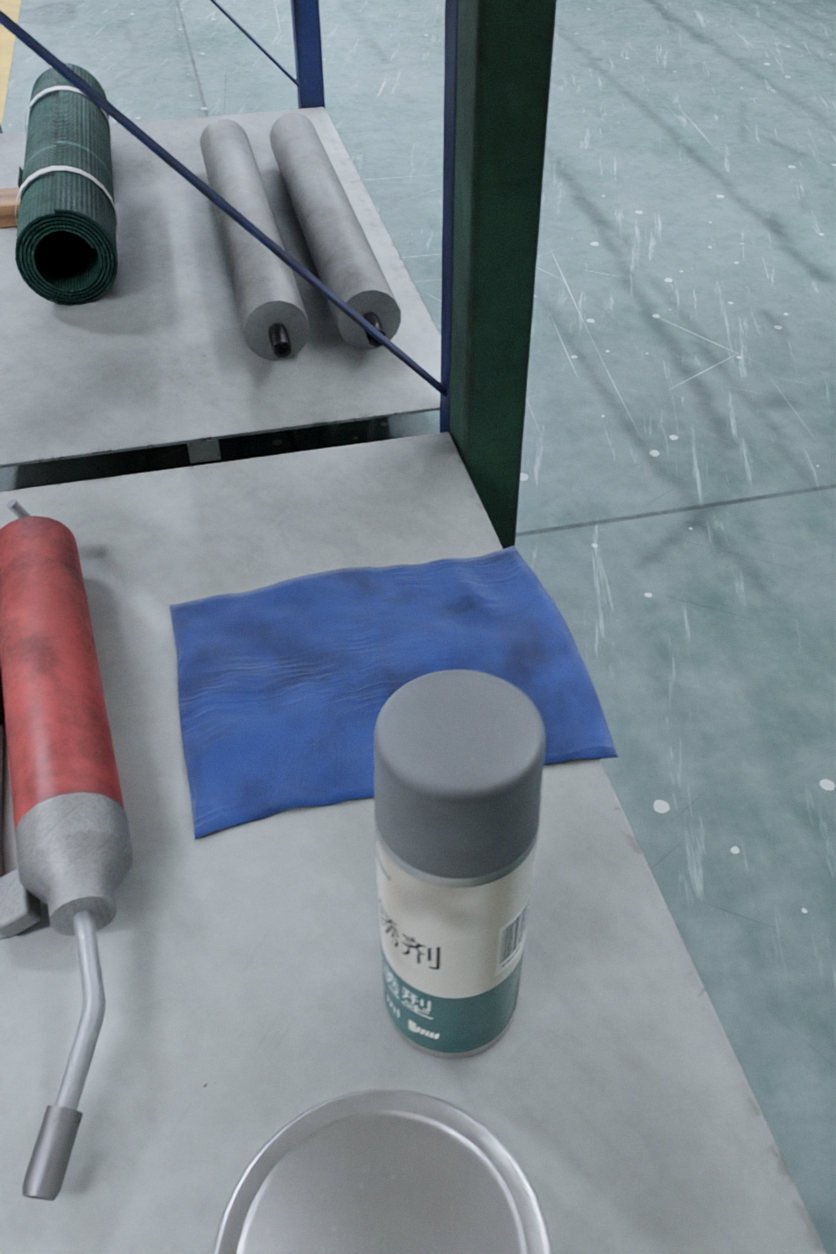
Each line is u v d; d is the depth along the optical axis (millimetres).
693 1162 459
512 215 720
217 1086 484
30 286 1187
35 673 599
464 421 829
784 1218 443
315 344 1144
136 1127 471
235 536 776
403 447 859
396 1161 344
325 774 610
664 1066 490
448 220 896
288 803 593
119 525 787
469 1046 487
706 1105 477
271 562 755
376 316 1104
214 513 797
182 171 816
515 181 705
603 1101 478
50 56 749
